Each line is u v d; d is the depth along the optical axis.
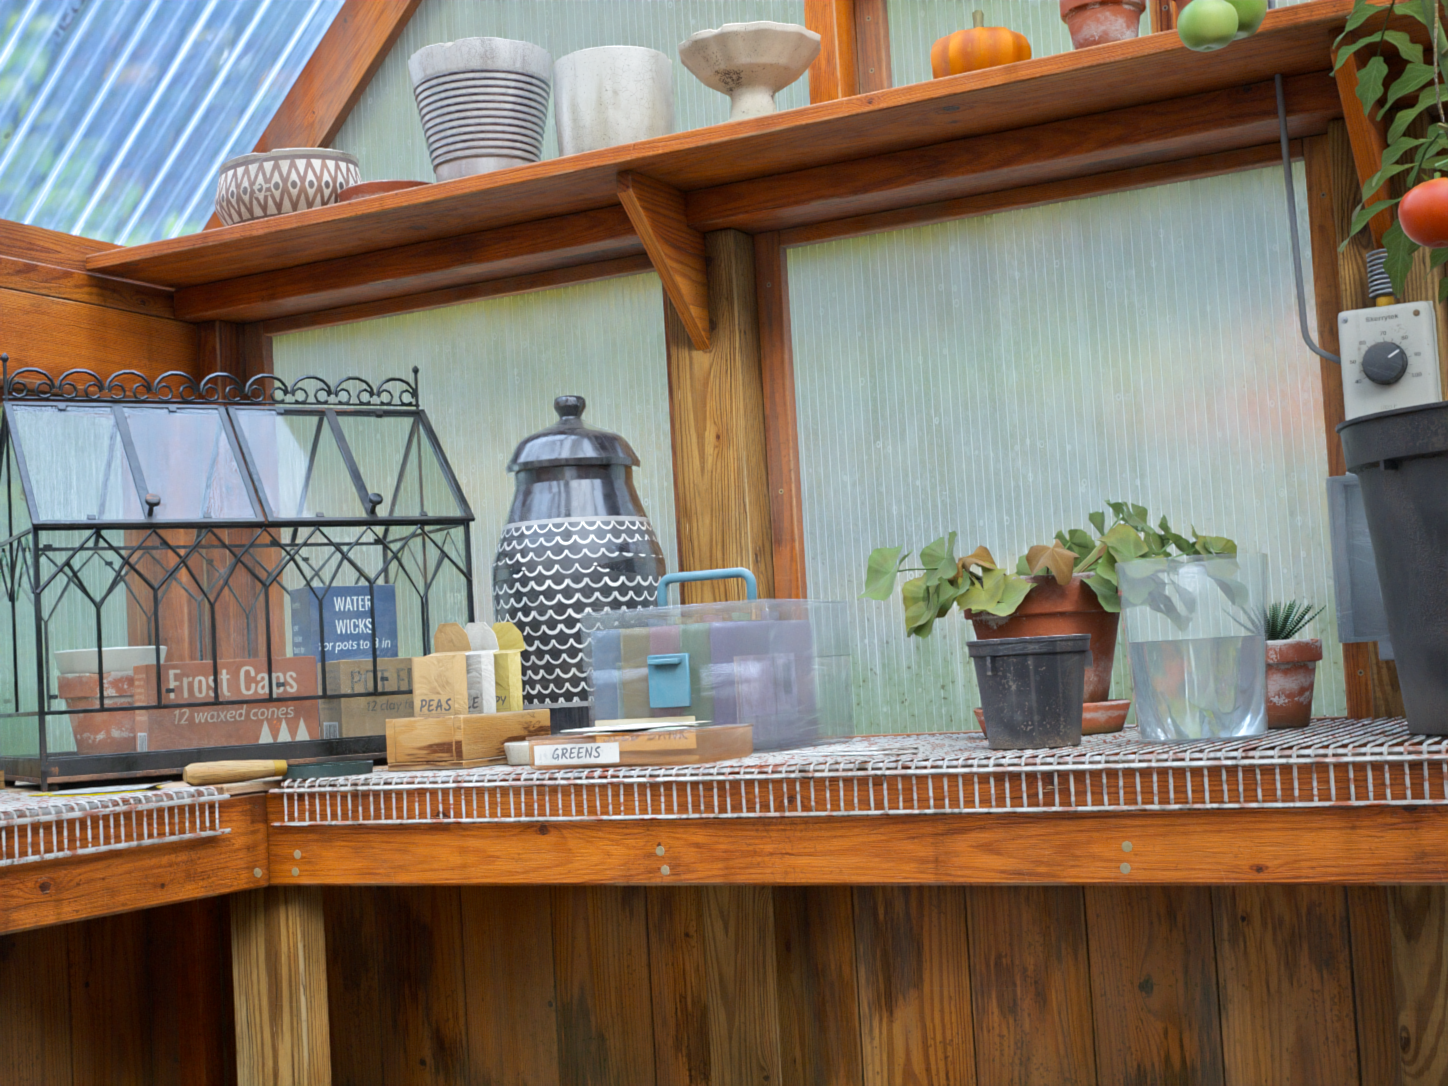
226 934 2.465
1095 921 2.027
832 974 2.166
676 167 2.035
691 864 1.617
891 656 2.121
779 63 1.997
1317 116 1.833
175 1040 2.451
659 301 2.271
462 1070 2.397
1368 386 1.777
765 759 1.683
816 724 1.956
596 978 2.310
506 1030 2.369
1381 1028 1.890
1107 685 1.813
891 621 2.122
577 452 2.022
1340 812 1.373
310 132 2.501
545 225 2.220
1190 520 1.971
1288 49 1.751
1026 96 1.851
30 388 2.310
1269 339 1.938
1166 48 1.737
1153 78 1.816
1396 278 1.593
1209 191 1.971
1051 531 2.039
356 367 2.479
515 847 1.699
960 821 1.506
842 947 2.161
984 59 1.866
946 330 2.101
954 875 1.507
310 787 1.817
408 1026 2.438
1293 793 1.388
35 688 1.880
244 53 2.446
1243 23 1.374
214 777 1.789
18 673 1.956
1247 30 1.381
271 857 1.828
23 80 2.224
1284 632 1.691
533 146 2.170
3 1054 2.268
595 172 2.036
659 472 2.265
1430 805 1.334
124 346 2.406
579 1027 2.320
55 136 2.310
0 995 2.271
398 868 1.758
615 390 2.296
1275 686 1.671
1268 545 1.933
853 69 2.128
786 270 2.189
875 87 2.127
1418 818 1.348
